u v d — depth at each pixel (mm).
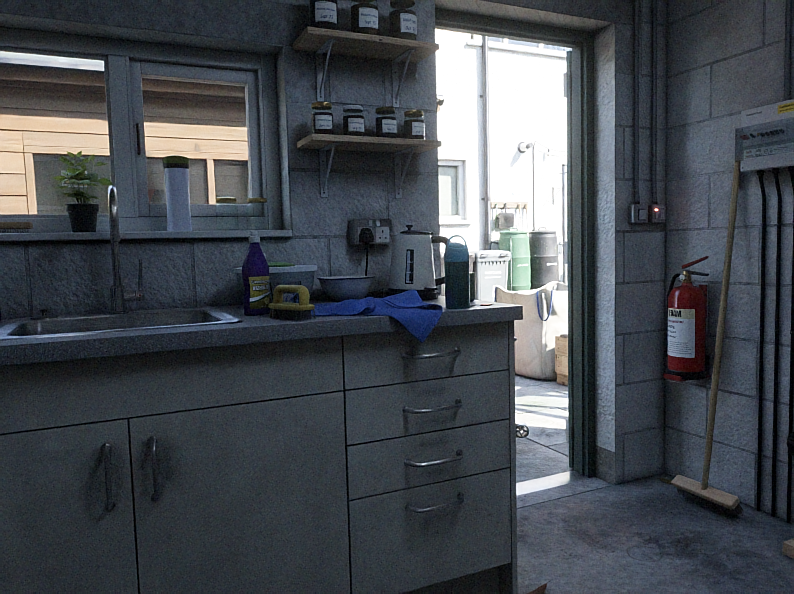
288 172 2062
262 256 1669
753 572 2008
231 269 2000
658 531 2310
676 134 2716
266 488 1494
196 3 1907
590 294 2798
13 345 1221
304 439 1527
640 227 2734
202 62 2029
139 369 1358
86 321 1721
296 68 2053
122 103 1937
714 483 2644
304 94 2069
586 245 2775
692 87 2630
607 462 2797
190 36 1917
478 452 1746
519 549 2203
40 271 1774
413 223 2265
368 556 1620
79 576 1332
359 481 1596
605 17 2582
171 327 1429
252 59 2095
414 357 1601
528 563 2104
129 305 1878
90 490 1331
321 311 1627
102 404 1331
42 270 1776
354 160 2154
